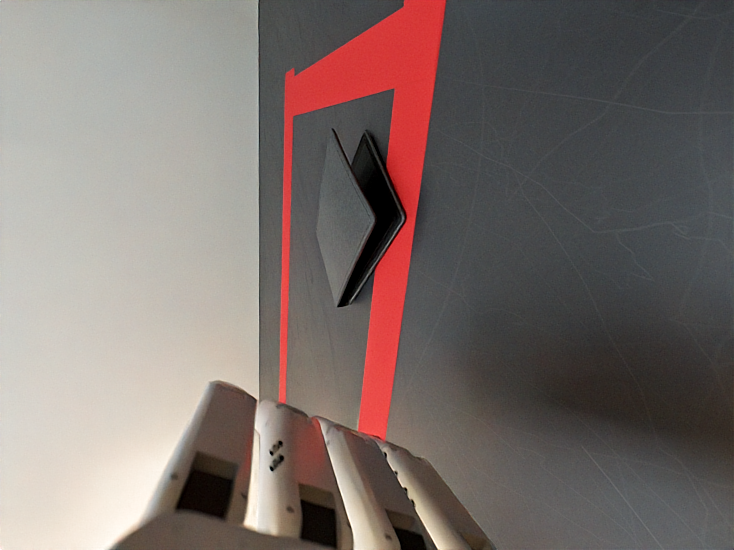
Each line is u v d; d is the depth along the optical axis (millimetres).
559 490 121
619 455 103
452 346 168
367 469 89
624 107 97
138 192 534
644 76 92
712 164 81
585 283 109
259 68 548
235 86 544
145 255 564
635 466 99
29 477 594
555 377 120
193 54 510
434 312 179
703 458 86
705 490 86
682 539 90
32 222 492
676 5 86
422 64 177
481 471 155
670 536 93
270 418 102
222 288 633
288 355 476
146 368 620
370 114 229
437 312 177
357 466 90
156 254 570
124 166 517
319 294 343
